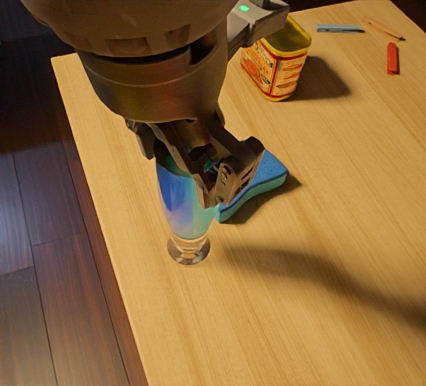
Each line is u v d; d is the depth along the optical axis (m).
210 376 0.389
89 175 0.510
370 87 0.627
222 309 0.425
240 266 0.453
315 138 0.563
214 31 0.191
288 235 0.478
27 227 1.284
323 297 0.438
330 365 0.400
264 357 0.401
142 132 0.326
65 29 0.157
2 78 1.645
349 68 0.649
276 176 0.490
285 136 0.563
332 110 0.595
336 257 0.465
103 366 1.073
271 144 0.553
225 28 0.204
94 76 0.204
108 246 0.459
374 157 0.550
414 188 0.525
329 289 0.443
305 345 0.410
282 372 0.395
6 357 1.073
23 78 1.651
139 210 0.486
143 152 0.348
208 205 0.334
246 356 0.401
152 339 0.405
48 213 1.316
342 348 0.410
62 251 1.246
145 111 0.213
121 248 0.458
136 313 0.419
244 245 0.468
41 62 1.709
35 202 1.336
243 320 0.420
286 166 0.534
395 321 0.428
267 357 0.401
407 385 0.394
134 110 0.214
